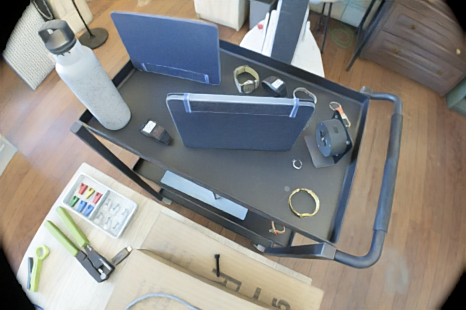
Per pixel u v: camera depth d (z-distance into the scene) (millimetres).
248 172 488
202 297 298
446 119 1572
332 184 485
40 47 1430
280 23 916
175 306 291
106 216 478
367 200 1281
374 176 1346
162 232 384
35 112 1432
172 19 425
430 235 1201
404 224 1226
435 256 1148
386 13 1401
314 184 483
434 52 1415
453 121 1569
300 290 355
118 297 291
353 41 1864
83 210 480
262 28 1285
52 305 392
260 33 1279
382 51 1620
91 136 520
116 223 464
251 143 481
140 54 537
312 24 1926
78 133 477
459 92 1506
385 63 1702
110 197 496
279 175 488
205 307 293
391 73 1731
